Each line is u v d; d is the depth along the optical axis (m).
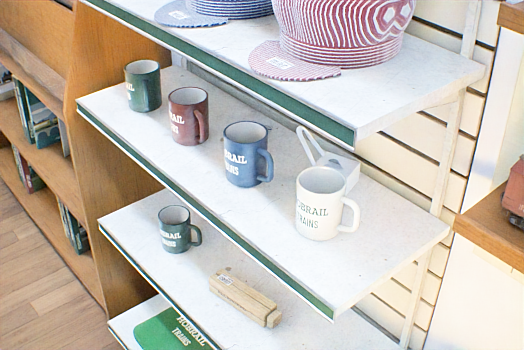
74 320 1.937
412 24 0.933
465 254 1.046
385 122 0.725
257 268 1.445
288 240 0.985
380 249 0.968
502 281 0.999
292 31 0.813
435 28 0.908
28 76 1.666
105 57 1.451
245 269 1.442
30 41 1.705
